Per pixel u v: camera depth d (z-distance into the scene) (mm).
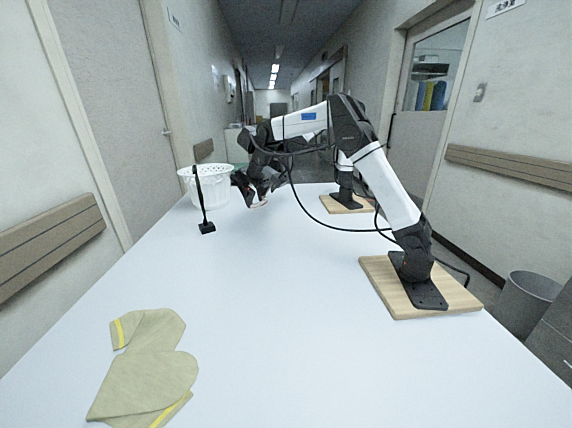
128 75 1168
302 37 4842
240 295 503
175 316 436
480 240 1603
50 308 581
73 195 674
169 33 1423
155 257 640
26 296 524
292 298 493
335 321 437
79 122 697
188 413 301
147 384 328
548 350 837
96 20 947
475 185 1619
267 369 355
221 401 314
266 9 3516
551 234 1179
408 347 385
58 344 393
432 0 1892
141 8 1306
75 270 666
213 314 455
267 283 538
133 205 1161
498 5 1363
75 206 647
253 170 675
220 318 446
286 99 14769
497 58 1402
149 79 1386
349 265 599
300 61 7065
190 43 1871
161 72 1467
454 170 1799
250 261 619
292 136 572
